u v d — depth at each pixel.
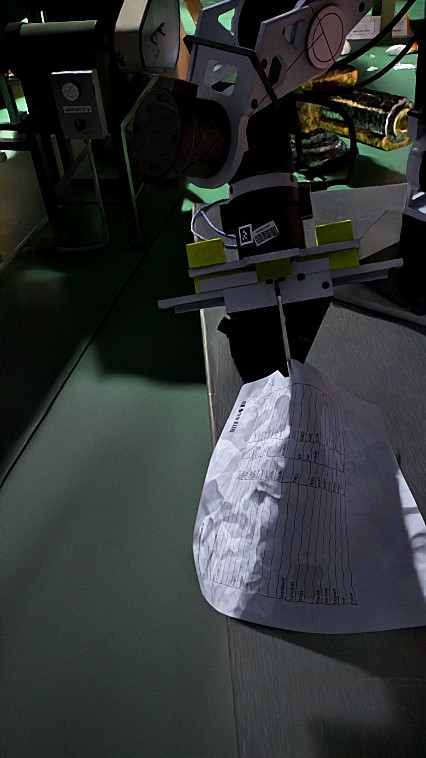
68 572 1.418
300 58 0.440
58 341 2.081
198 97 0.471
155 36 2.205
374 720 0.418
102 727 1.165
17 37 2.065
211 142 0.440
